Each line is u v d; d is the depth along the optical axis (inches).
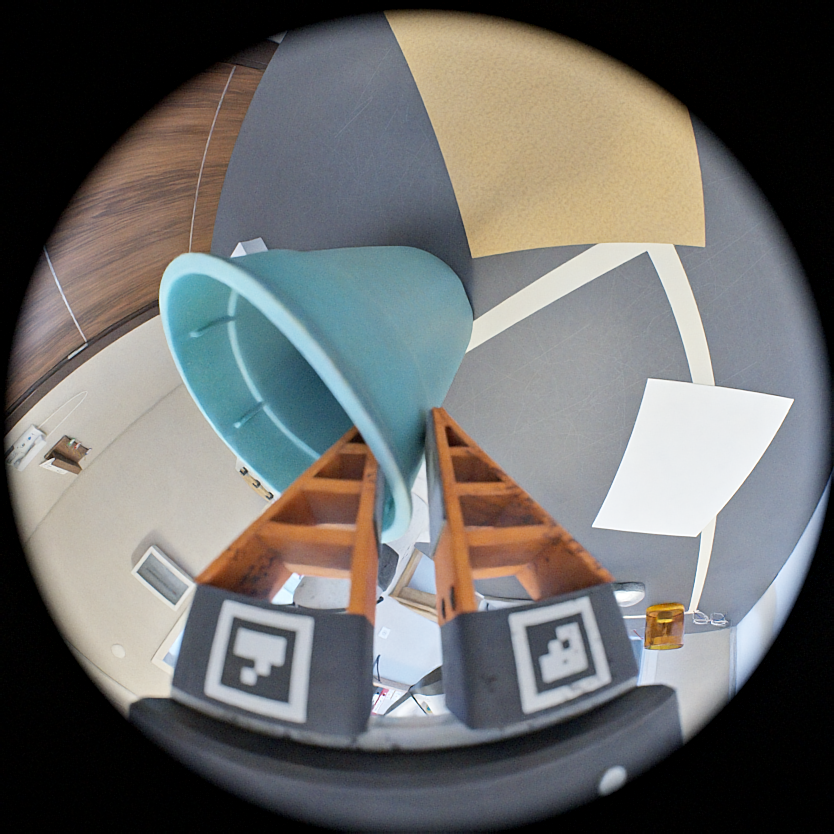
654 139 2.04
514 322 6.87
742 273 2.65
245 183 6.46
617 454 7.89
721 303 3.45
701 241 2.91
